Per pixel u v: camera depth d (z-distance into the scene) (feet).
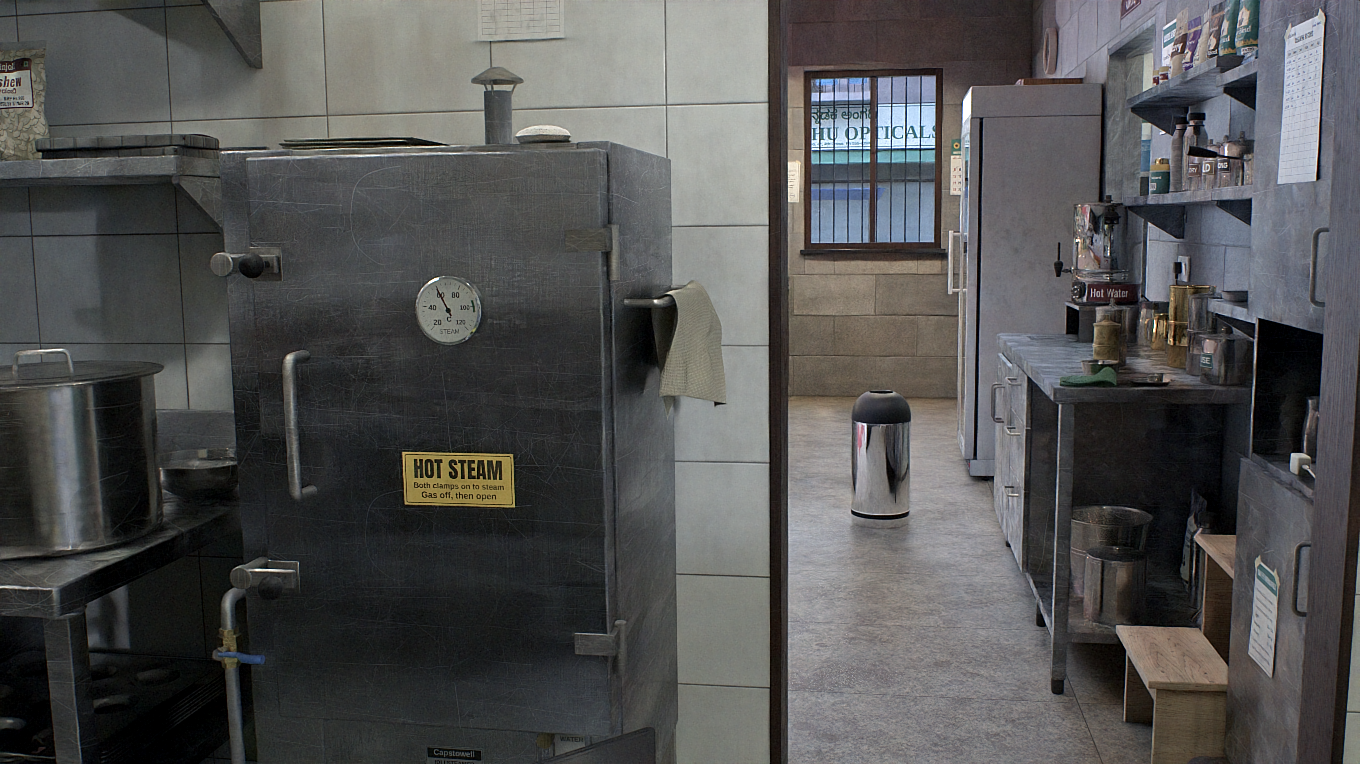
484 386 5.098
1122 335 11.972
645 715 5.912
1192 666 9.406
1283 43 7.747
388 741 5.572
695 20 6.531
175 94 7.060
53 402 5.365
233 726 5.636
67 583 5.066
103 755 5.763
